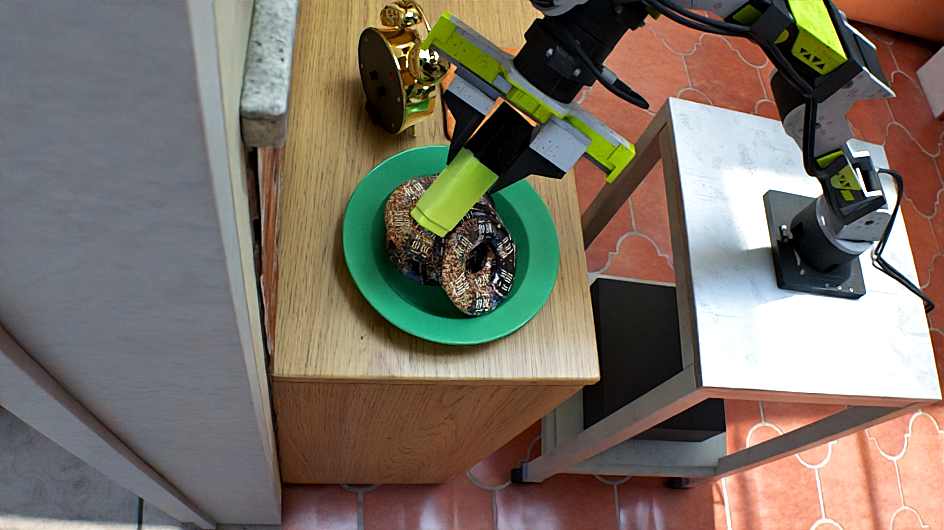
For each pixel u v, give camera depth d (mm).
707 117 1005
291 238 764
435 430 961
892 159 2211
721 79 2171
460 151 612
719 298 881
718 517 1584
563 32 511
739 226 935
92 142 206
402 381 734
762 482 1641
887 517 1666
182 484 860
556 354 771
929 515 1692
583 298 805
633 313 1390
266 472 773
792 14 506
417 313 730
